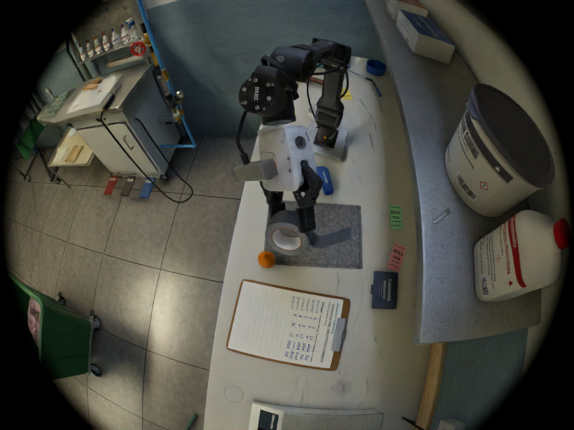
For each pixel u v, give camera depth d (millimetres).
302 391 623
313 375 644
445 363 553
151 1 909
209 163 2011
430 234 323
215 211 1838
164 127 1729
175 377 1361
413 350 654
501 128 231
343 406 596
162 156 1788
